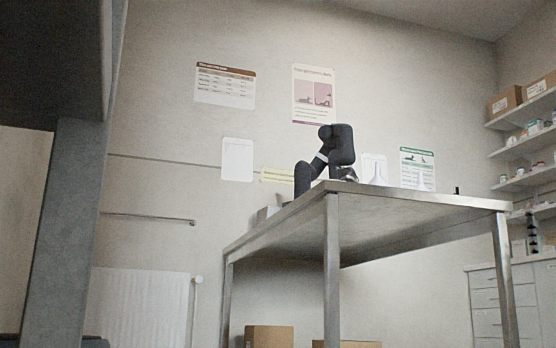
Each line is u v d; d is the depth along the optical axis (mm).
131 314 2721
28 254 2250
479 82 4140
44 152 2340
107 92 282
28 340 258
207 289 2951
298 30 3695
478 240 3683
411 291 3384
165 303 2793
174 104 3214
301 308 3102
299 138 3440
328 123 3549
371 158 3583
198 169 3142
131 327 2704
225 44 3461
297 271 3162
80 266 276
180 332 2777
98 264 2797
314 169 2355
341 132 2248
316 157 2409
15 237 1931
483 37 4269
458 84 4058
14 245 1931
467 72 4129
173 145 3134
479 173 3866
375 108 3721
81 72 241
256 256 3032
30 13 197
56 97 269
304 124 3484
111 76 301
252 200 3200
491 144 3990
